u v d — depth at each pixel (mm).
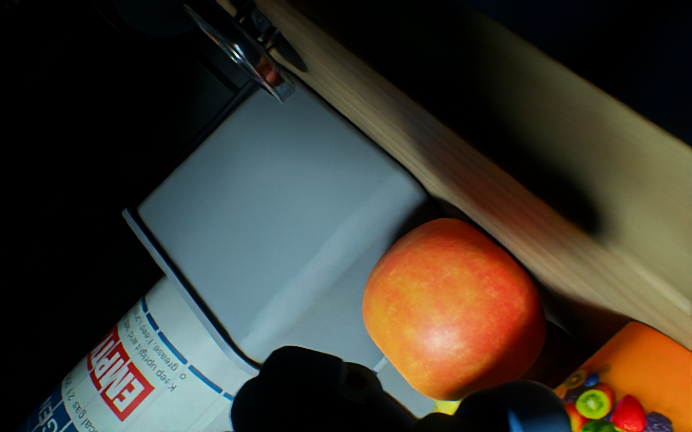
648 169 178
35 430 405
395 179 353
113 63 1080
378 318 309
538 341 307
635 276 174
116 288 933
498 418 118
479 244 304
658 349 198
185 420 393
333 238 352
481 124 199
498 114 198
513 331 295
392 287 305
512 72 201
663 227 172
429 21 217
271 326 351
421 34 216
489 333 290
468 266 296
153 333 396
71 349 926
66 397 405
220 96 981
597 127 186
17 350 958
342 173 365
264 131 398
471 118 201
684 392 188
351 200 357
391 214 354
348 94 307
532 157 190
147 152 994
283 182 378
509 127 195
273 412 144
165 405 389
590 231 178
